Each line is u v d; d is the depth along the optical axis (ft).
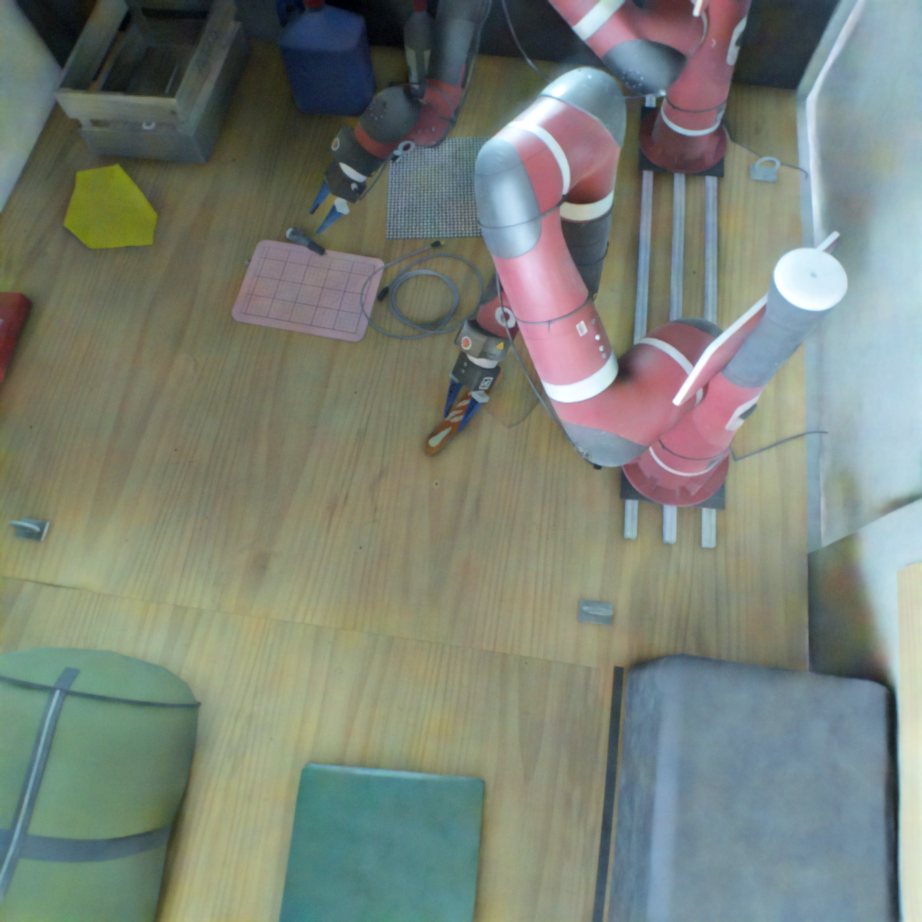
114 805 3.102
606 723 4.005
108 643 4.205
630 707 3.792
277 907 3.711
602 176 2.884
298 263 5.105
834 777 2.992
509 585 4.281
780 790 2.980
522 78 5.699
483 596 4.260
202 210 5.294
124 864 3.174
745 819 2.945
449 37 4.449
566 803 3.868
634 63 4.106
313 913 3.608
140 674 3.423
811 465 4.603
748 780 2.997
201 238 5.205
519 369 4.792
